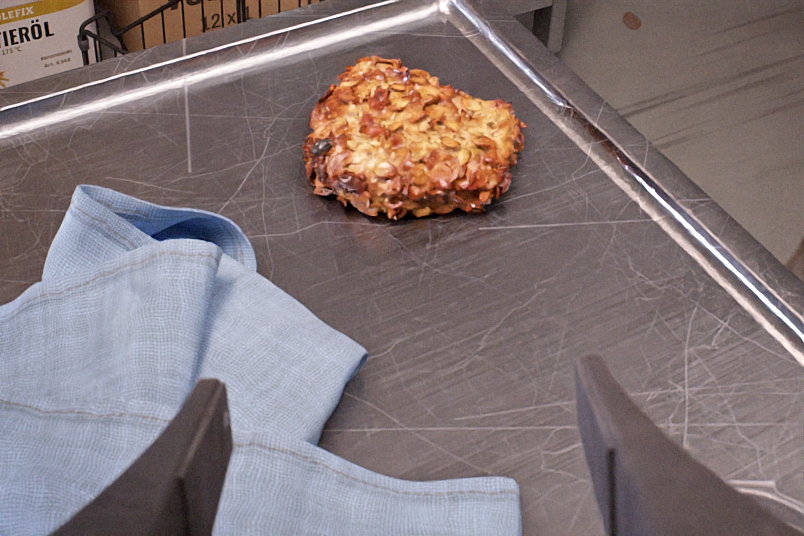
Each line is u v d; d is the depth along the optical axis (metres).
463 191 0.422
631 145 0.449
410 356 0.377
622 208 0.435
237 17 1.470
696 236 0.422
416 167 0.418
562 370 0.377
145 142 0.444
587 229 0.426
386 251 0.411
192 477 0.183
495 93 0.481
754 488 0.312
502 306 0.396
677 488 0.163
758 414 0.369
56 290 0.363
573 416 0.364
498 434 0.357
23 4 1.454
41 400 0.327
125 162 0.435
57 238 0.366
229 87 0.472
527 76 0.486
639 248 0.420
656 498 0.161
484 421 0.360
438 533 0.321
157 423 0.323
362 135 0.425
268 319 0.365
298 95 0.471
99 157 0.436
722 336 0.392
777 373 0.381
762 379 0.379
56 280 0.364
